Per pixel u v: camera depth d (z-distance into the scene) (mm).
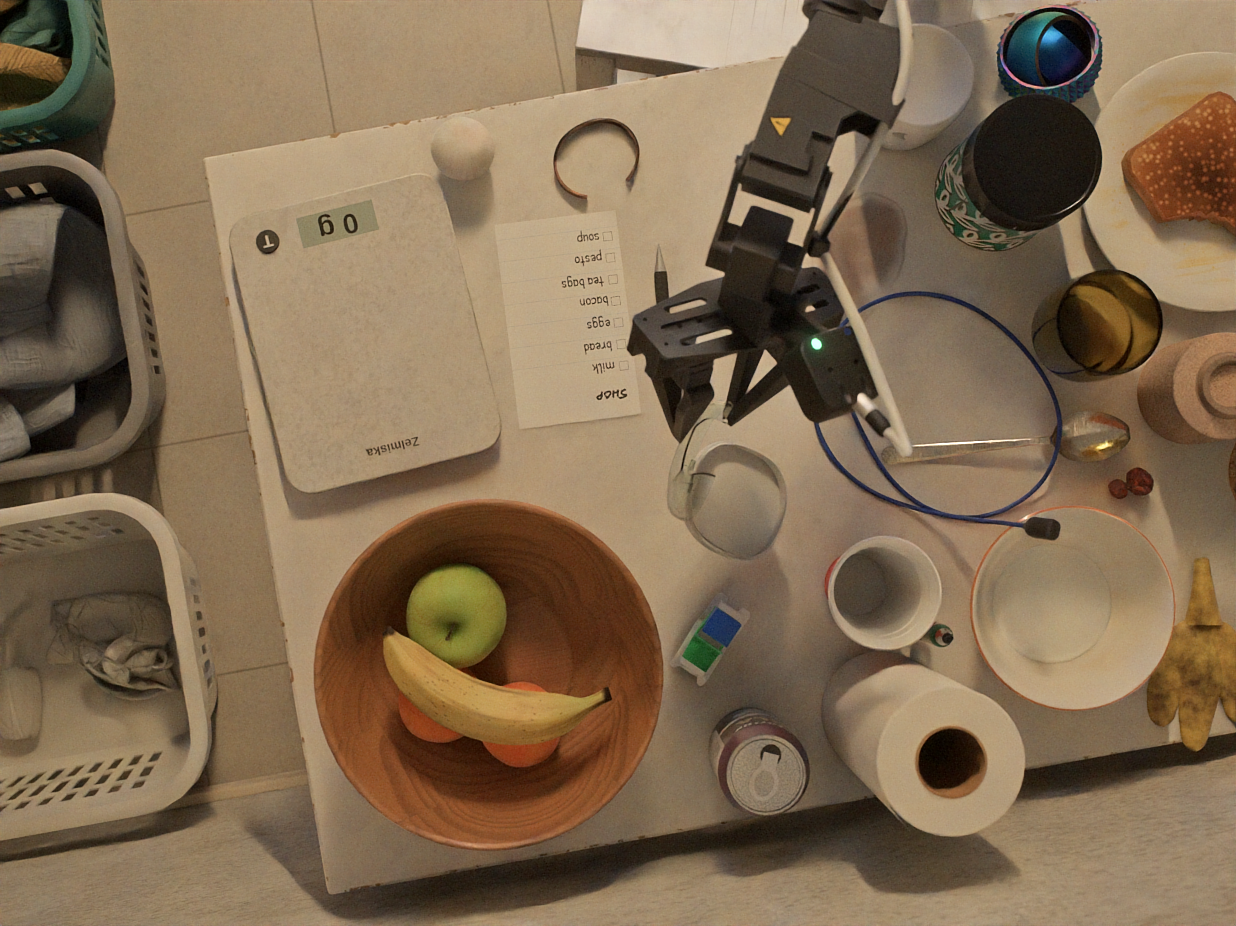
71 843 1726
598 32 1291
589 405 1155
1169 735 1148
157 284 1911
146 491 1904
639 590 1058
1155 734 1148
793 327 904
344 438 1137
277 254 1141
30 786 1790
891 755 922
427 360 1138
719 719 1149
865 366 883
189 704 1647
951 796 920
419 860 1146
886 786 921
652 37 1291
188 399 1907
